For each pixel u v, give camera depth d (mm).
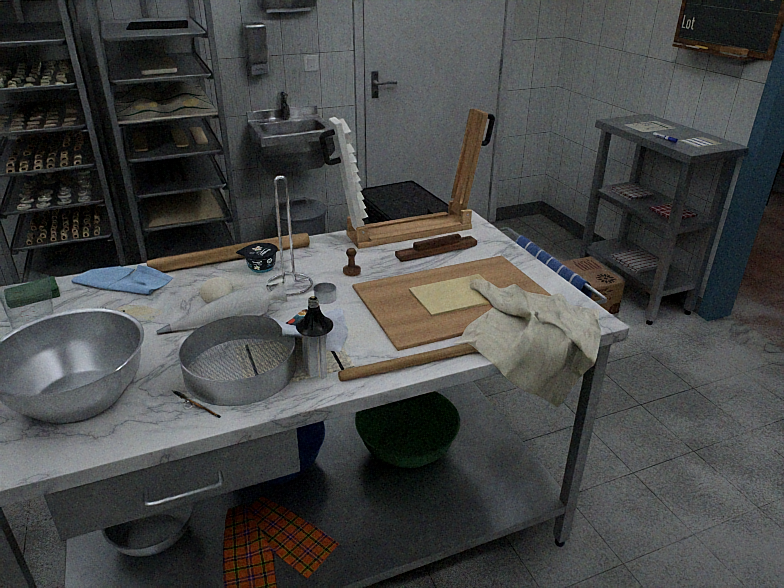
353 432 2259
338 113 3605
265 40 3183
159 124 3220
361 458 2148
